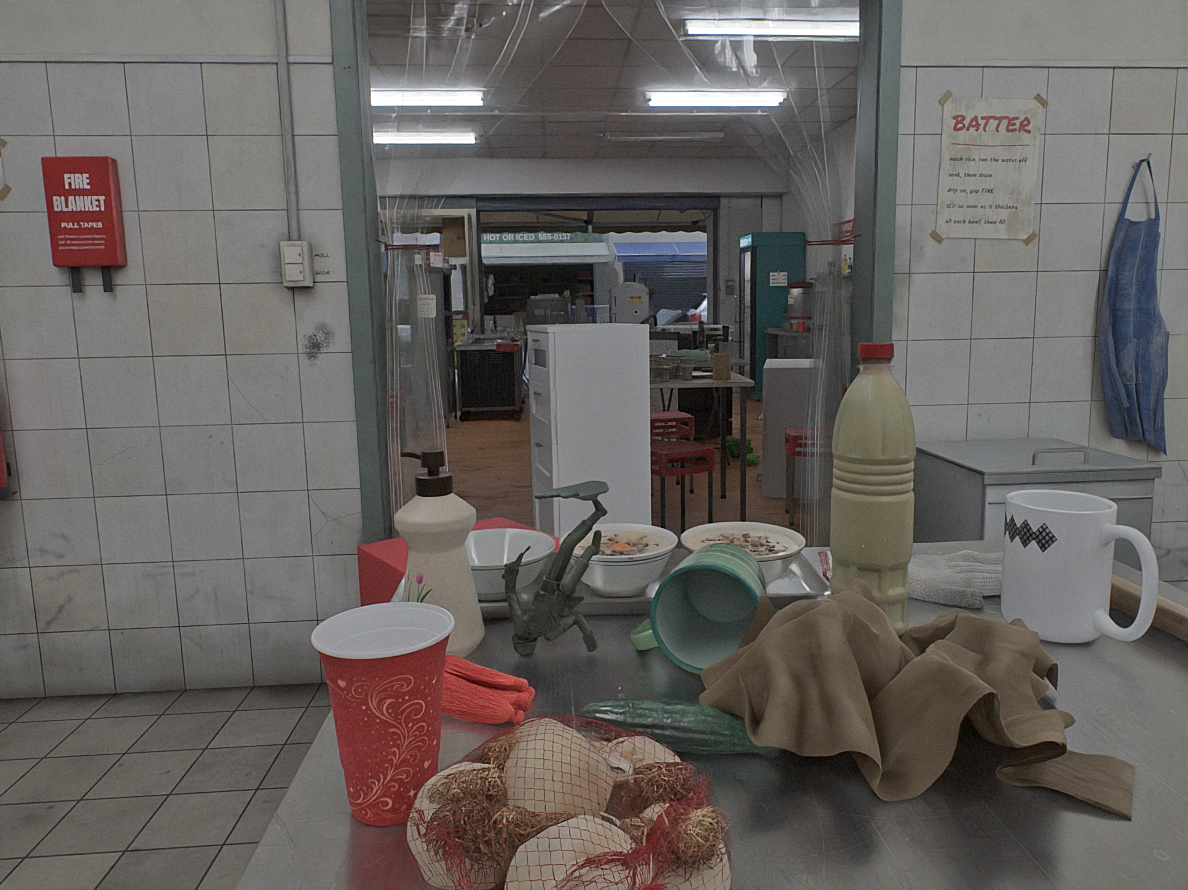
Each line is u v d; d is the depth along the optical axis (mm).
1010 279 2438
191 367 2287
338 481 2364
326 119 2222
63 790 1912
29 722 2238
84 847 1705
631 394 2748
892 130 2334
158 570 2360
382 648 501
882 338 2418
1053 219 2422
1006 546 713
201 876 1610
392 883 412
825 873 414
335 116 2223
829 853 429
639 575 785
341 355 2314
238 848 1693
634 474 2790
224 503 2347
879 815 460
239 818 1794
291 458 2344
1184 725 552
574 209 10044
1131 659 654
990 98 2354
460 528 660
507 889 334
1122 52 2368
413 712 449
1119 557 2081
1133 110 2395
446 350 7729
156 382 2285
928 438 2488
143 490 2324
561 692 615
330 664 439
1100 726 552
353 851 437
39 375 2257
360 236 2259
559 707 592
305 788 496
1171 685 609
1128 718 562
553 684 629
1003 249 2423
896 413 671
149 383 2284
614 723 529
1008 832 444
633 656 677
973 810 463
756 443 6593
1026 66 2347
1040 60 2353
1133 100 2390
